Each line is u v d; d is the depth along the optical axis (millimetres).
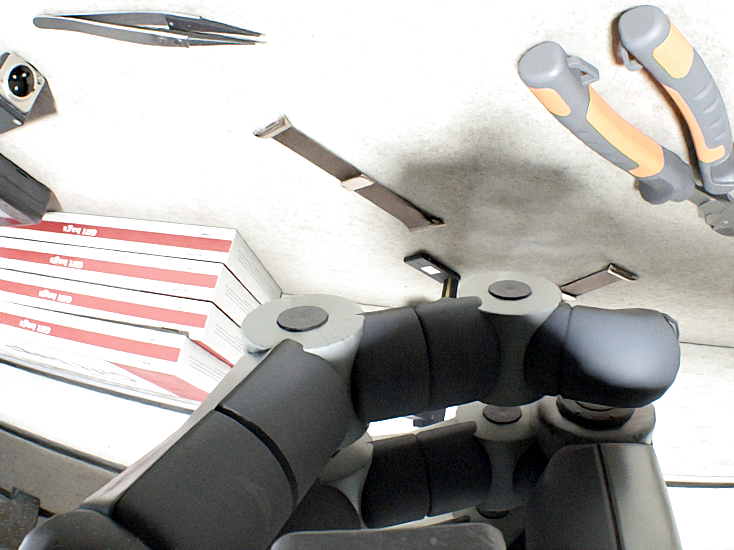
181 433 84
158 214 460
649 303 437
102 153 379
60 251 477
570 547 90
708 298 406
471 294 118
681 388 484
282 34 248
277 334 105
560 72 198
